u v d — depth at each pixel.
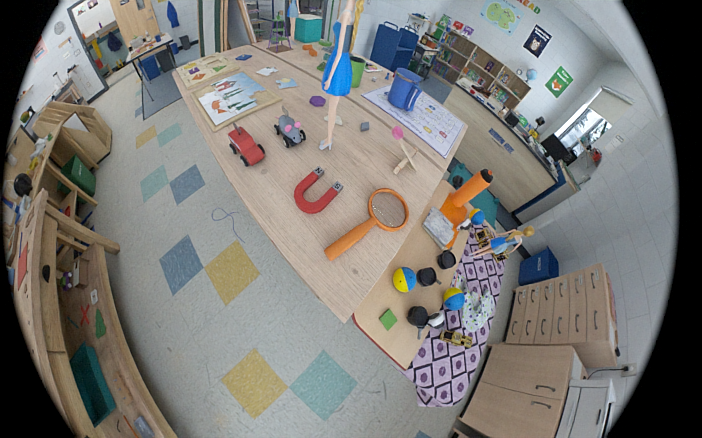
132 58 1.025
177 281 0.848
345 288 0.238
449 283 0.550
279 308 0.931
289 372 0.768
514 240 0.420
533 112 2.517
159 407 0.436
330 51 0.684
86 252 0.509
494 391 0.618
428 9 2.212
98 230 0.768
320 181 0.319
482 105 1.364
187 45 2.609
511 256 1.419
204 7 0.607
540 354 0.522
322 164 0.339
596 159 0.907
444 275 0.562
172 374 0.577
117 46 1.833
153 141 1.310
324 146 0.352
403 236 0.294
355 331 0.941
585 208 0.724
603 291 0.365
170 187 1.130
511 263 1.375
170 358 0.620
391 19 1.905
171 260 0.894
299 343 0.858
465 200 0.675
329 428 0.637
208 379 0.638
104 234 0.780
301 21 0.646
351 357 0.863
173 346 0.661
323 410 0.689
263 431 0.564
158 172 1.165
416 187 0.356
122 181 1.028
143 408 0.300
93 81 1.294
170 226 0.994
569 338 0.452
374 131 0.423
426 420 0.688
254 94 0.417
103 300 0.457
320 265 0.247
